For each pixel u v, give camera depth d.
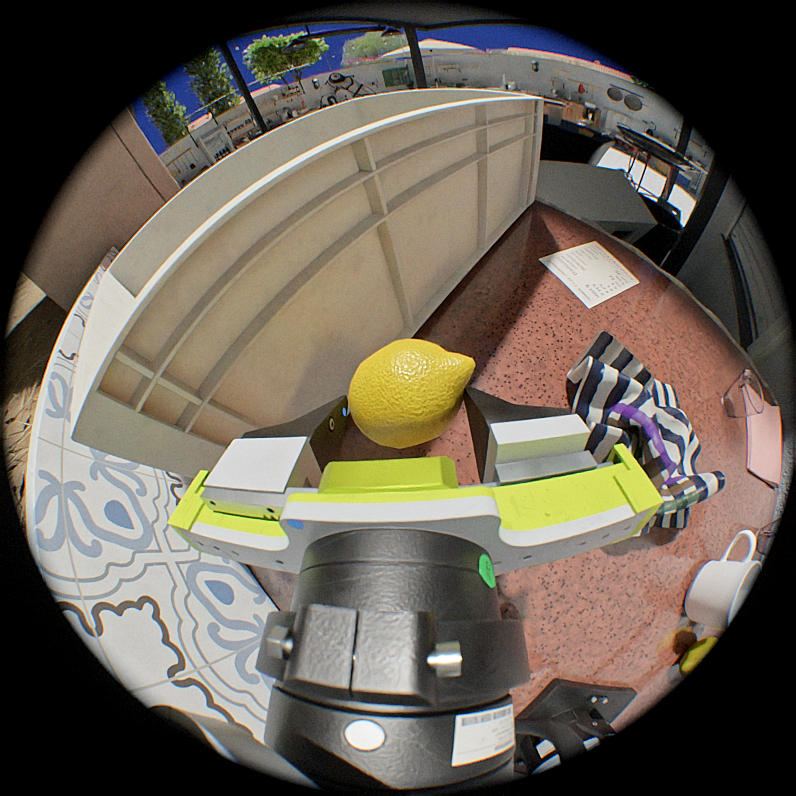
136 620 0.069
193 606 0.126
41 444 0.067
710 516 0.141
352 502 0.059
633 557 0.162
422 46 2.013
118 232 0.385
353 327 0.217
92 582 0.057
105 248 0.375
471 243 0.299
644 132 1.931
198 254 0.088
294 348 0.176
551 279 0.299
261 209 0.099
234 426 0.163
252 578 0.218
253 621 0.164
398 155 0.129
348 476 0.063
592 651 0.131
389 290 0.227
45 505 0.051
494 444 0.088
